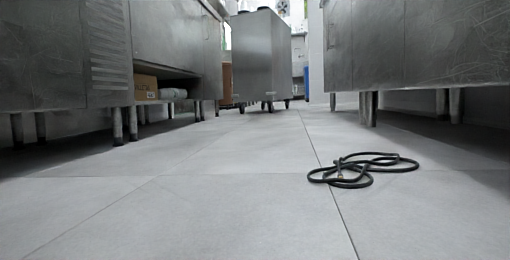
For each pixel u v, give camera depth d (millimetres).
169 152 985
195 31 2075
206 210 450
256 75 2741
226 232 372
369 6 1060
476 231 336
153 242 357
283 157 797
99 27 1030
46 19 809
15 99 712
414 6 680
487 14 430
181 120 2585
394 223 368
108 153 1042
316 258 301
